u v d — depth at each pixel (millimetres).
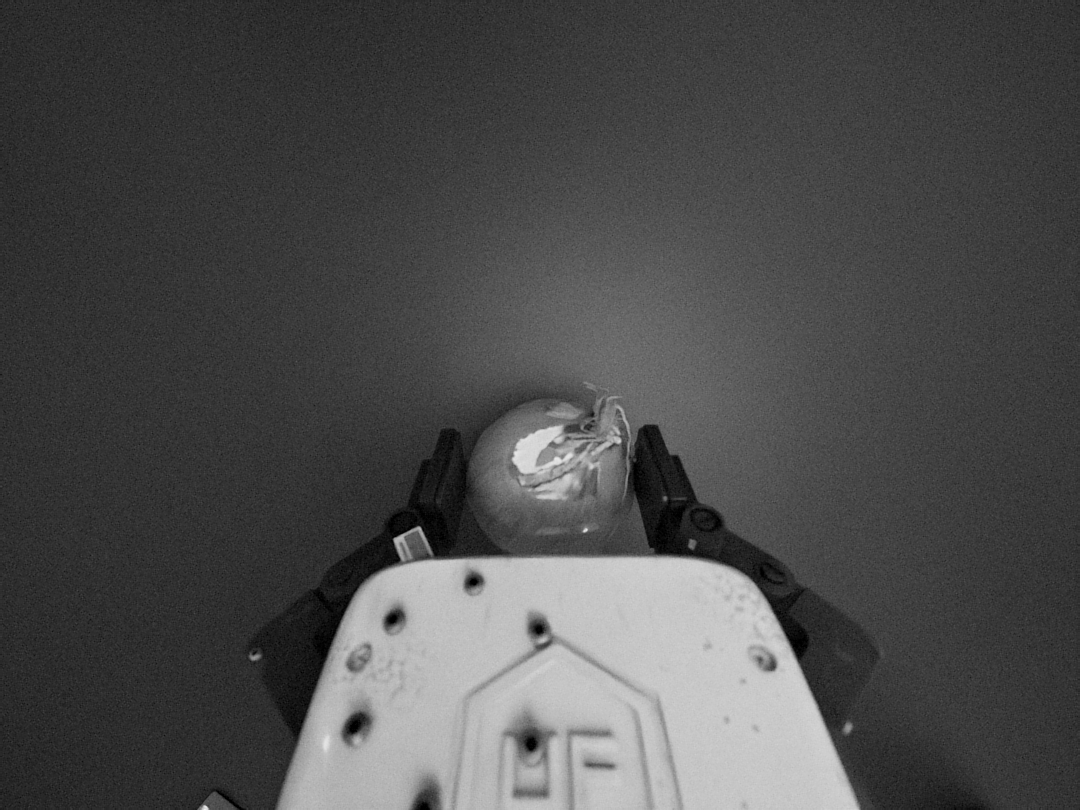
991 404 232
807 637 100
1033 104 216
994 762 253
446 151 227
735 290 230
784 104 220
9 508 255
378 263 234
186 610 259
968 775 255
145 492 252
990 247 224
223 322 240
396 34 222
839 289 228
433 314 236
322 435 245
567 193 227
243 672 262
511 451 153
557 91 222
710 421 238
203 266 237
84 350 244
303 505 250
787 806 61
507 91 223
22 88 230
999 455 235
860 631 100
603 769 64
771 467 239
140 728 268
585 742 67
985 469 236
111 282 240
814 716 71
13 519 256
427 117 225
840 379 233
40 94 230
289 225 233
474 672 77
